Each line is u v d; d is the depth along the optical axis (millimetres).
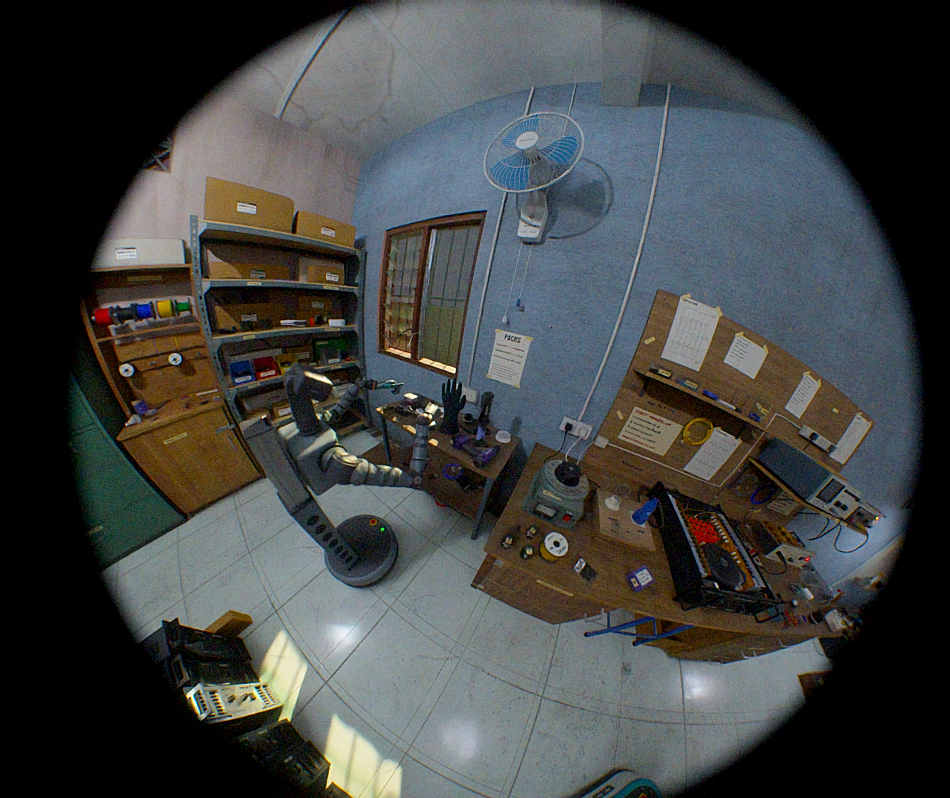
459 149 632
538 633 693
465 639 628
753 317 424
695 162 272
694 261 482
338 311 1447
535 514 644
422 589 825
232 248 499
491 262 882
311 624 444
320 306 1262
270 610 387
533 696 394
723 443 637
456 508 1141
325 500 1111
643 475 903
